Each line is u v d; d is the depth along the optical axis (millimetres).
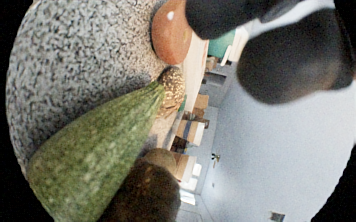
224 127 4508
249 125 2206
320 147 305
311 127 525
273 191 661
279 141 1034
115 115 52
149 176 52
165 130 271
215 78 6395
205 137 6168
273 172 874
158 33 94
